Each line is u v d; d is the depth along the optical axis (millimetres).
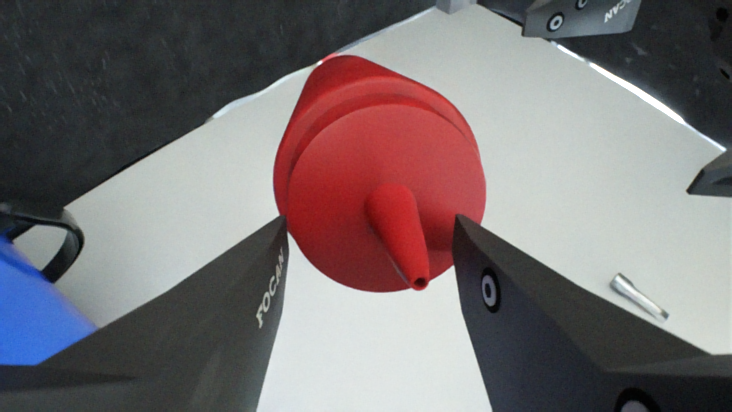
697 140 607
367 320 448
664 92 639
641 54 638
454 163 97
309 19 646
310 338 437
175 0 490
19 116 429
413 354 426
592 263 484
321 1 641
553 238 505
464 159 97
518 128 617
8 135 430
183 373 52
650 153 589
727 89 545
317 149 93
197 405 55
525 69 703
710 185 103
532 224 518
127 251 498
